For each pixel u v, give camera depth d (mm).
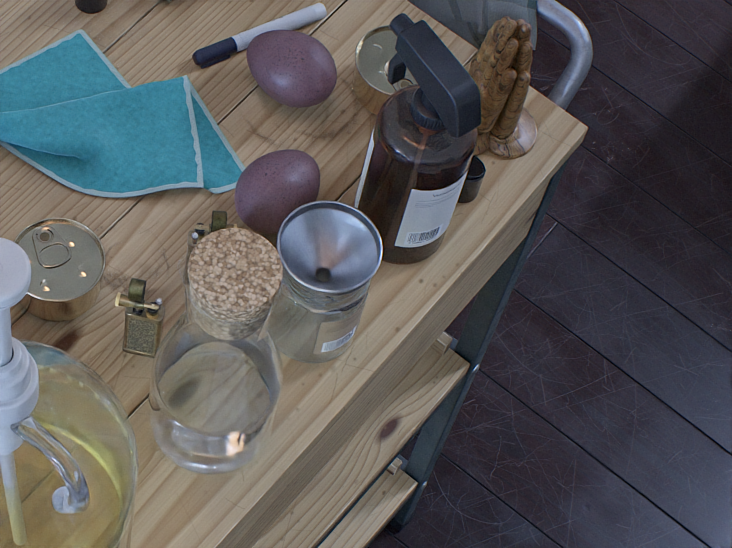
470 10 1569
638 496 2249
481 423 2294
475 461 2269
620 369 2333
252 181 1389
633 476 2262
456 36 1523
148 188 1439
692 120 2518
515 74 1365
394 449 1779
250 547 1459
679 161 2485
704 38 2587
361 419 1498
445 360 1824
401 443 1782
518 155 1465
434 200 1333
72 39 1511
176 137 1465
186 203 1441
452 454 2273
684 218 2441
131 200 1442
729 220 2442
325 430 1365
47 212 1435
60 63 1499
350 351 1383
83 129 1451
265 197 1382
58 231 1385
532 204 1524
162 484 1331
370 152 1341
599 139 2498
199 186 1436
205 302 1142
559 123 1484
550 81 2542
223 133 1472
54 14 1525
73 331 1388
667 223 2437
